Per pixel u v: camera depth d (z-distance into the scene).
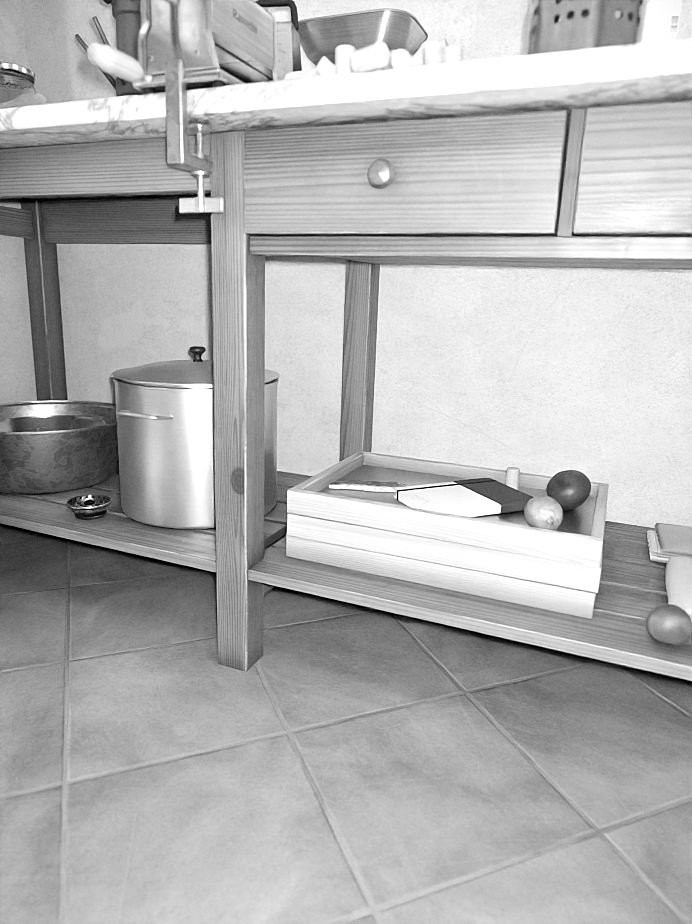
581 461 1.371
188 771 0.875
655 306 1.256
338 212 0.862
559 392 1.359
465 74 0.695
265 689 1.062
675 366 1.264
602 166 0.731
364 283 1.406
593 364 1.322
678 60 0.620
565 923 0.680
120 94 1.252
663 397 1.284
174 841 0.763
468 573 0.994
